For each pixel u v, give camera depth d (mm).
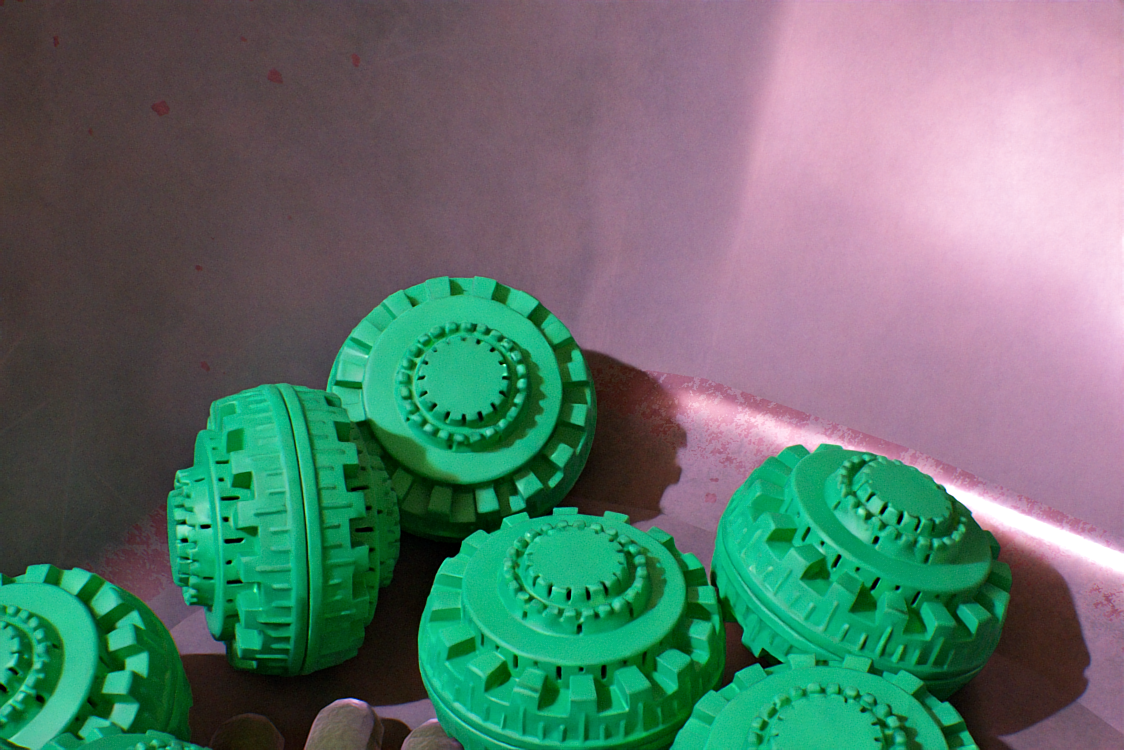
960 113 639
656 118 675
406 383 603
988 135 635
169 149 629
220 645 606
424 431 599
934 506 551
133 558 619
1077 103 624
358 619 566
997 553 576
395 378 608
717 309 668
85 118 613
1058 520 611
